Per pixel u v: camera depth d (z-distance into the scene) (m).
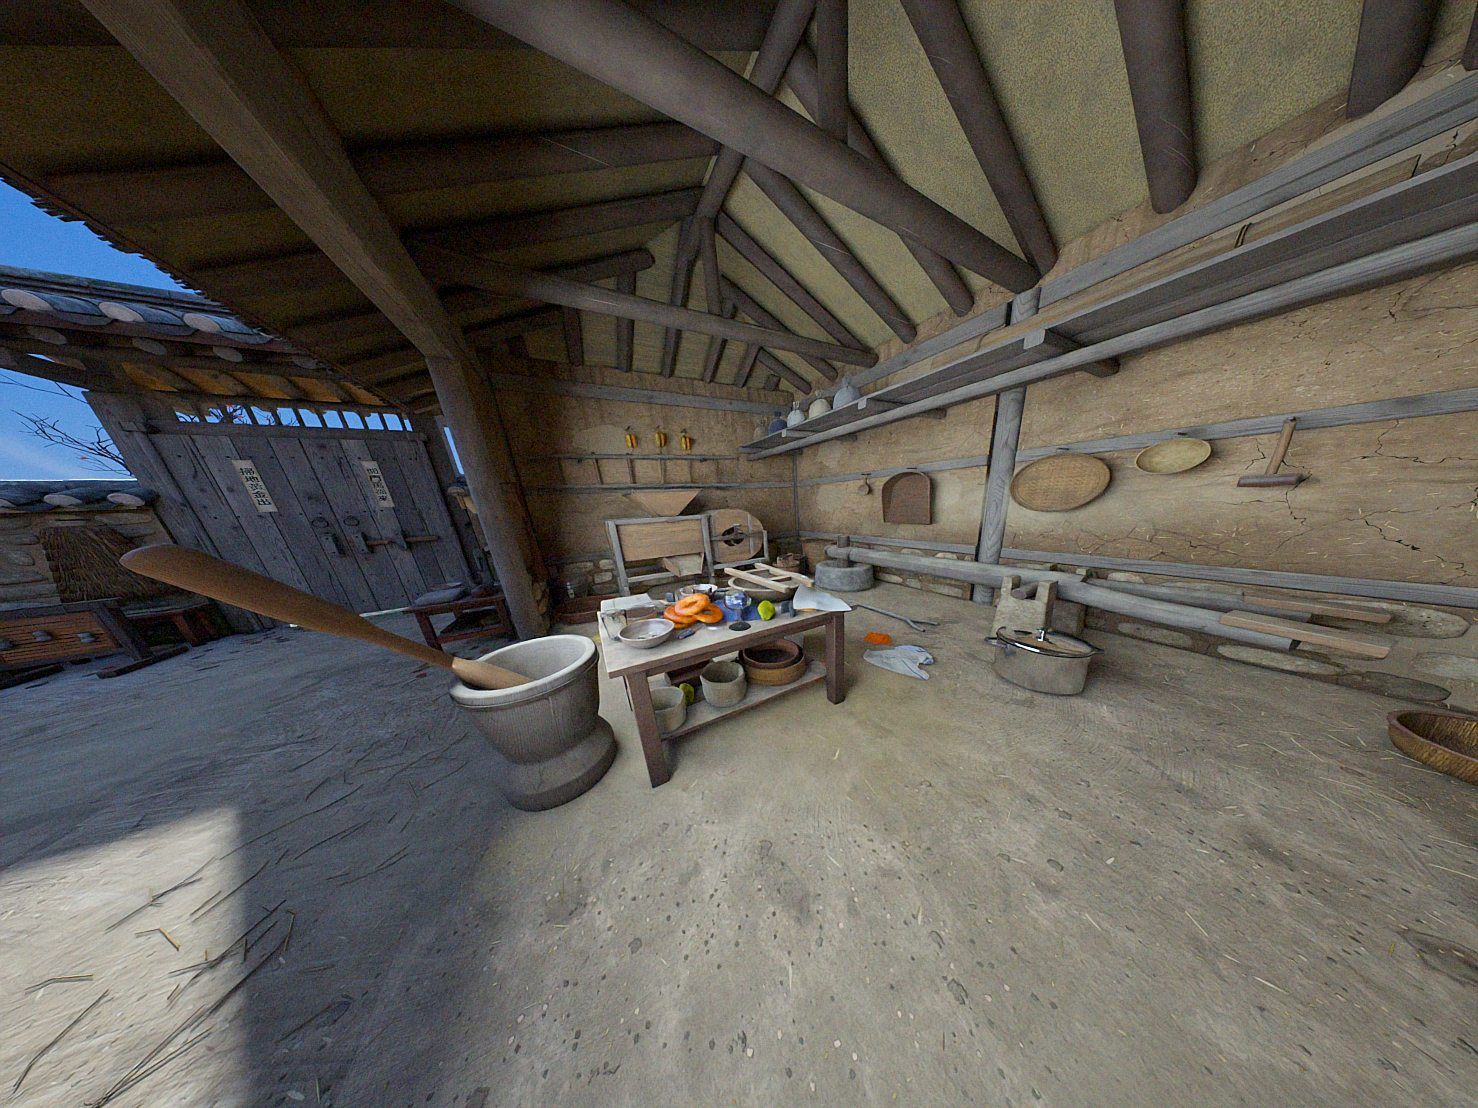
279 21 0.745
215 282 1.194
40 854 0.874
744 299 2.544
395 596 3.026
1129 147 1.302
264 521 2.555
